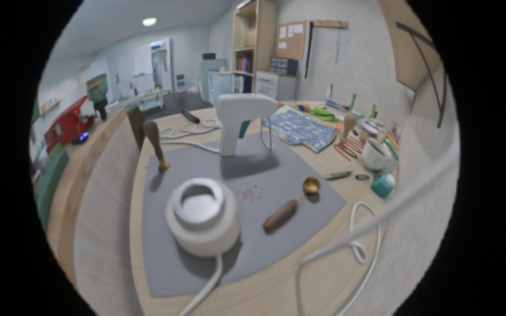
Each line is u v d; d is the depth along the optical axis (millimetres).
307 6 736
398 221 94
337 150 291
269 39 1288
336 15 562
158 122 369
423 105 119
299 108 491
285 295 78
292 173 221
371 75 572
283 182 204
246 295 81
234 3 1751
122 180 162
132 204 144
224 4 1861
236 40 1731
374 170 229
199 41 3591
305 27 894
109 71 2391
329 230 136
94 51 1455
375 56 471
